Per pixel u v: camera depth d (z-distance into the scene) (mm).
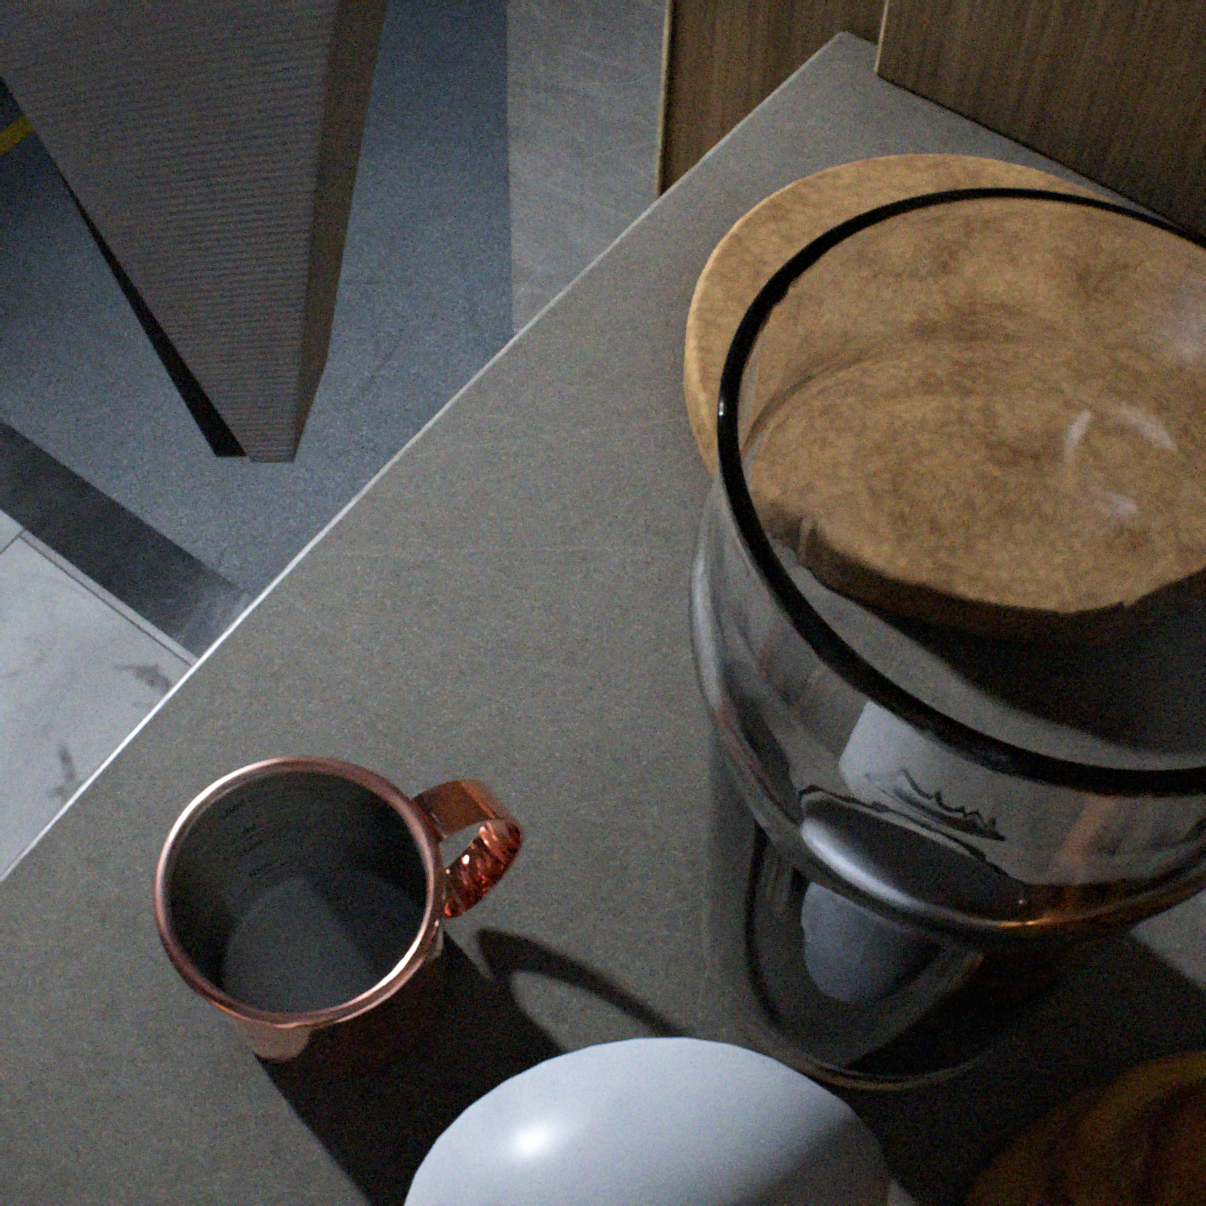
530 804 307
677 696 322
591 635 329
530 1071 234
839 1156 219
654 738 316
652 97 519
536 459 355
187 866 258
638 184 557
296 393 60
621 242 395
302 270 53
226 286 54
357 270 1660
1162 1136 233
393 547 341
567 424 361
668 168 550
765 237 375
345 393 1562
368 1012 247
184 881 257
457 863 292
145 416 1542
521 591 335
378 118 1807
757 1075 225
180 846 253
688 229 398
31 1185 258
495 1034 281
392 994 240
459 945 290
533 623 331
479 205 1720
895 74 433
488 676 323
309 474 1504
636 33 500
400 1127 270
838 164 415
